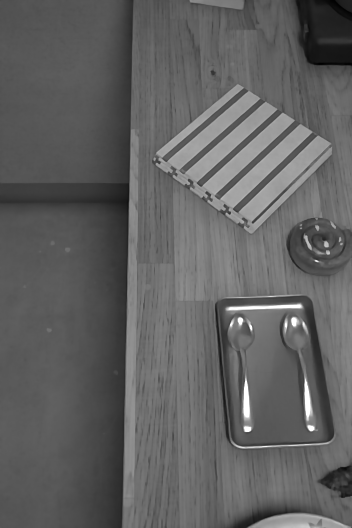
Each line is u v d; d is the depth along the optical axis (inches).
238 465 26.47
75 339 67.91
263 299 29.71
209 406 27.66
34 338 67.85
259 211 31.79
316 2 37.67
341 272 31.04
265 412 27.50
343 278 30.88
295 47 38.53
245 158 33.39
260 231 32.08
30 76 60.24
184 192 33.13
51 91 61.83
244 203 32.00
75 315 69.26
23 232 74.23
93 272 71.89
